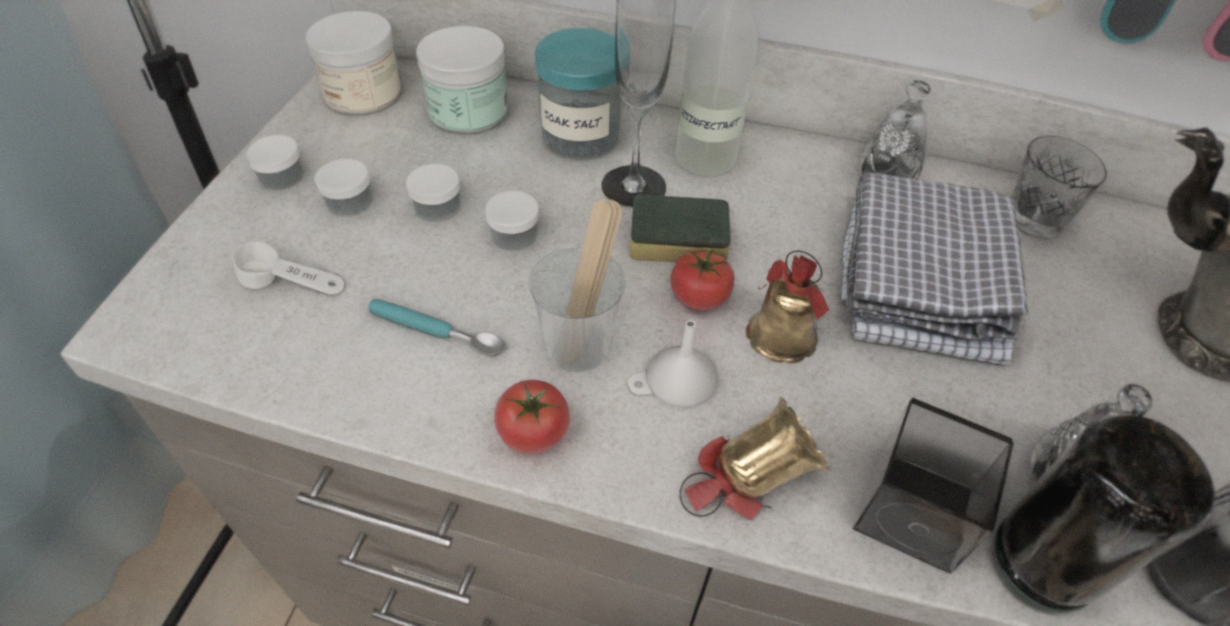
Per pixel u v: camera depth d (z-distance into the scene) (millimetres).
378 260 738
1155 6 645
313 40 844
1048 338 694
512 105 913
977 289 647
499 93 859
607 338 681
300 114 891
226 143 1223
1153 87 746
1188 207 594
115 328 674
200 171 1058
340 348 667
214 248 744
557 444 609
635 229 730
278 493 820
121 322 679
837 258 755
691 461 602
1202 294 648
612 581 732
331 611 1164
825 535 564
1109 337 697
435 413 625
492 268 735
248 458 768
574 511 578
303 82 1078
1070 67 760
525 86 940
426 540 676
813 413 635
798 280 629
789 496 585
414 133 872
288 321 685
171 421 758
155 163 1317
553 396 588
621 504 577
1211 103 740
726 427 623
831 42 821
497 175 827
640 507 575
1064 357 680
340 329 681
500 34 910
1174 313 691
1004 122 812
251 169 824
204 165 1052
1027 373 667
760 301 715
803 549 557
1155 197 817
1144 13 651
